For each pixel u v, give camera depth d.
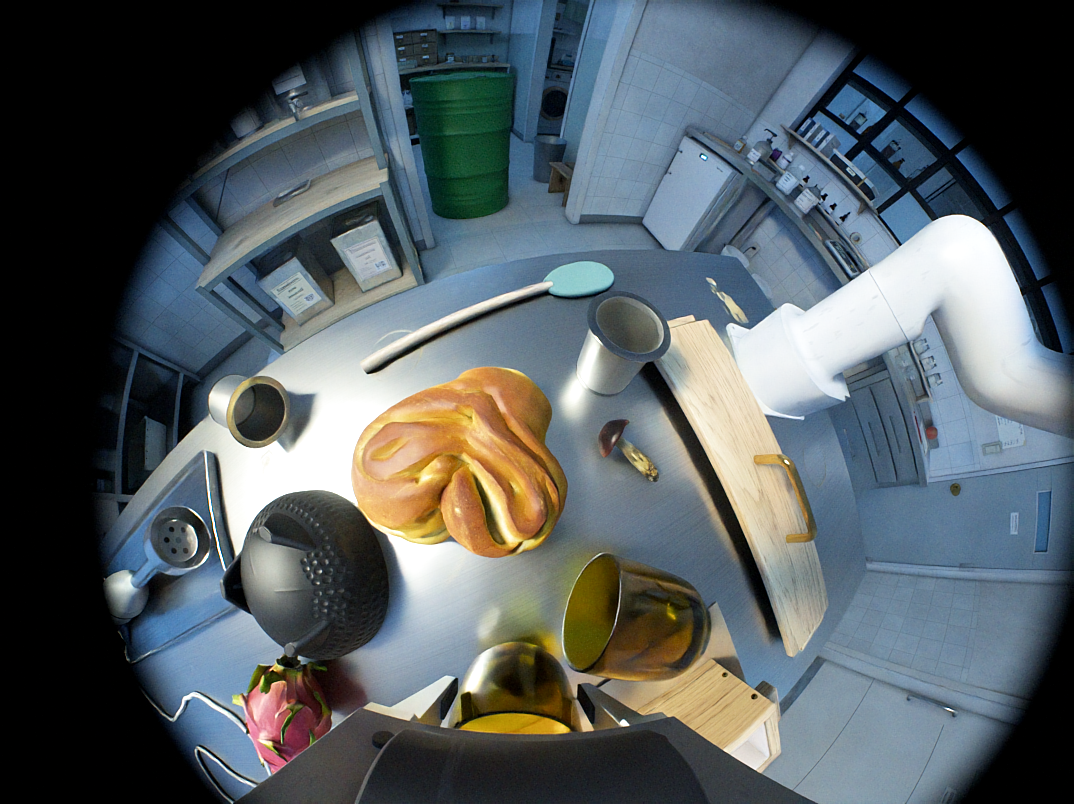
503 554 0.140
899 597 0.928
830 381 0.204
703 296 0.273
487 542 0.133
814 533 0.181
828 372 0.191
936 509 0.777
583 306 0.222
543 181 1.361
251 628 0.090
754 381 0.249
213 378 0.546
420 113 0.416
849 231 0.689
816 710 0.797
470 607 0.159
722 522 0.223
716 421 0.211
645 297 0.245
